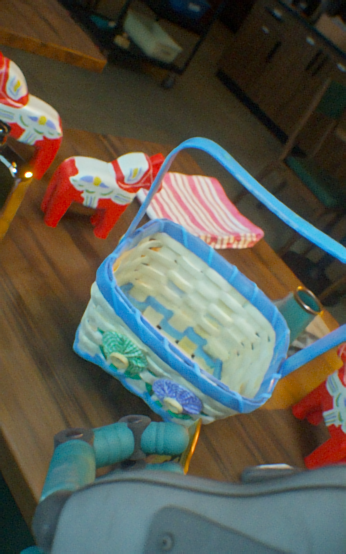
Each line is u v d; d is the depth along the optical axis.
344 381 0.538
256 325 0.503
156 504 0.105
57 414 0.408
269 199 0.361
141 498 0.108
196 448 0.466
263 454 0.511
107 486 0.115
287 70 4.458
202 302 0.514
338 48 4.143
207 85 4.600
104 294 0.379
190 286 0.510
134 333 0.376
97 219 0.622
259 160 3.897
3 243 0.513
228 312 0.510
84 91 2.878
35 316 0.468
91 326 0.417
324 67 4.240
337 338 0.398
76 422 0.413
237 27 7.590
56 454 0.153
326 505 0.089
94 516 0.111
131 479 0.114
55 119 0.585
